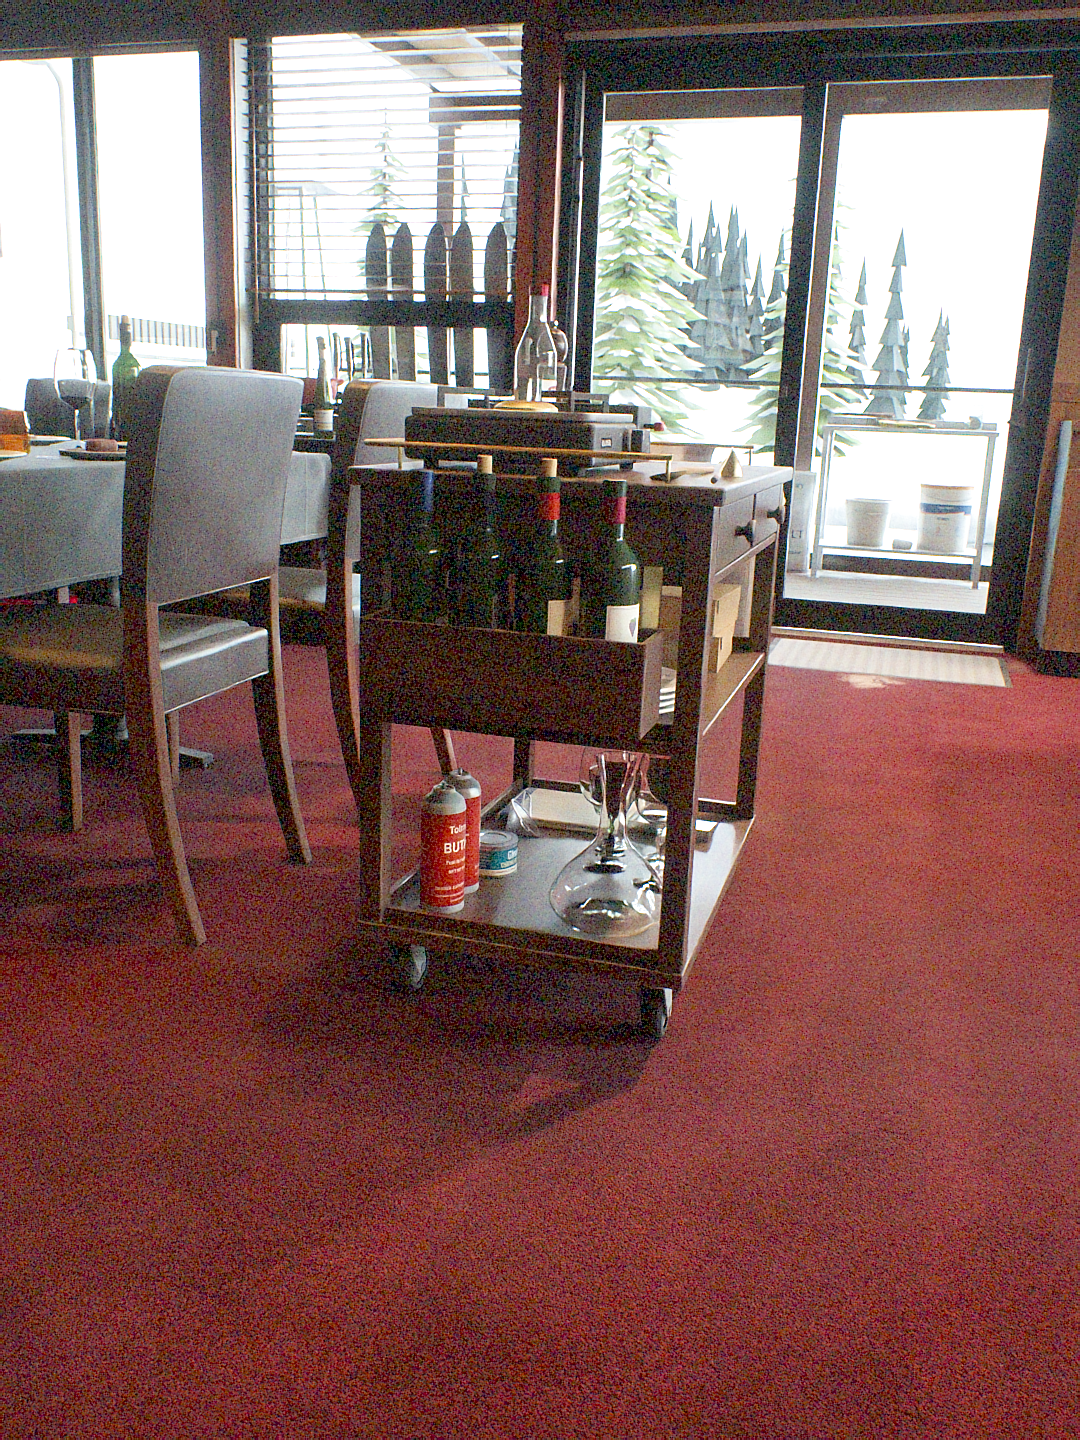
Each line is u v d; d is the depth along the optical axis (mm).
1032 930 2245
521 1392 1146
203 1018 1810
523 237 5128
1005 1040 1839
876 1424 1125
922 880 2470
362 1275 1291
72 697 1986
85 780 2891
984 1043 1828
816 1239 1376
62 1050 1707
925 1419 1133
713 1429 1113
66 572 2280
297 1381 1148
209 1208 1388
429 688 1580
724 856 2146
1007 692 4247
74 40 5529
